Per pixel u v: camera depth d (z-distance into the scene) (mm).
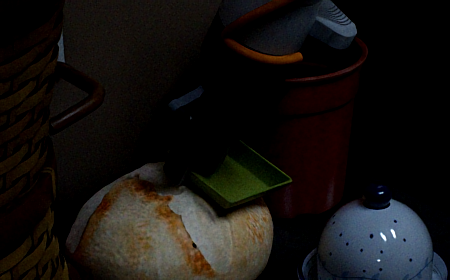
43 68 788
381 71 1533
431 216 1301
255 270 1174
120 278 1122
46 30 776
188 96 1071
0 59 739
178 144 1090
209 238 1134
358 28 1486
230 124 1137
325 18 1072
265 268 1216
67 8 1241
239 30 1030
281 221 1300
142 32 1303
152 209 1136
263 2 1010
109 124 1316
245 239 1154
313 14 1030
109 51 1287
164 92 1345
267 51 1034
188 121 1073
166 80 1341
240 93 1098
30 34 761
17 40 749
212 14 1349
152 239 1118
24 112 786
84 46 1267
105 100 1303
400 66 1550
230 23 1025
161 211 1134
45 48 790
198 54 1356
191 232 1128
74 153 1302
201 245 1127
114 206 1143
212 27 1060
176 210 1140
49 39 791
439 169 1674
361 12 1481
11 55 749
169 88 1347
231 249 1146
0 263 808
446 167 1681
